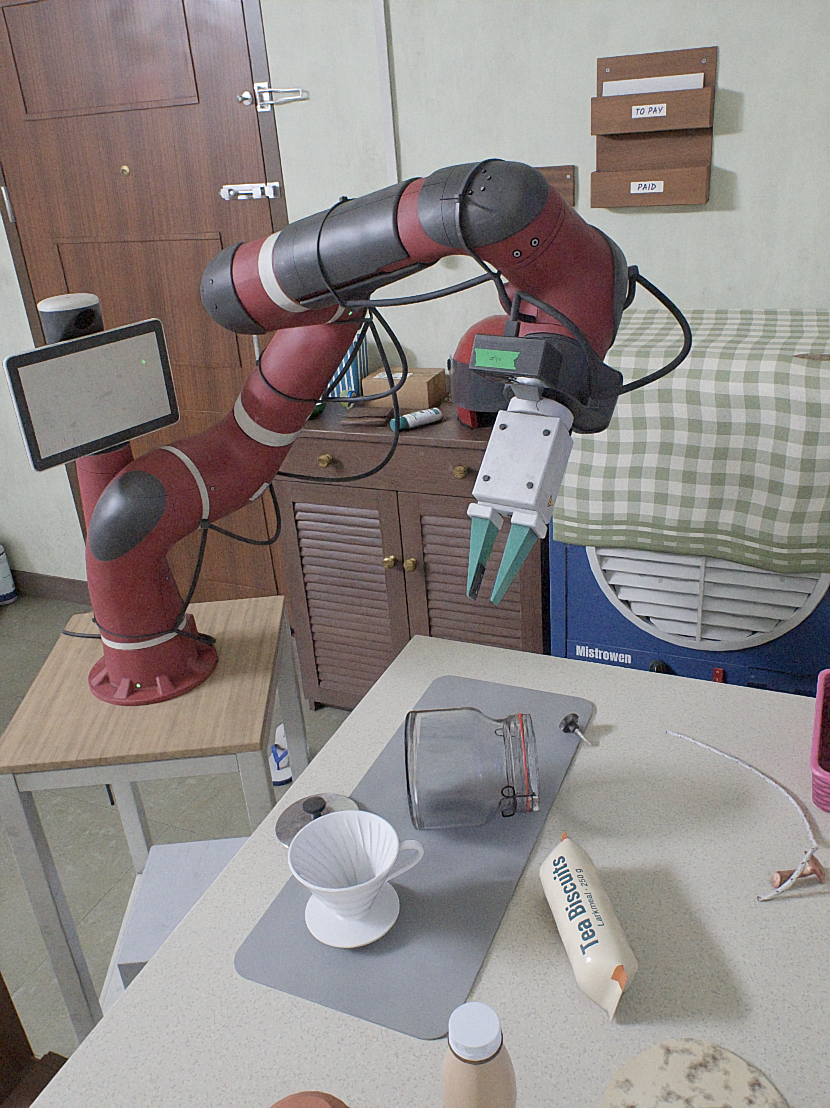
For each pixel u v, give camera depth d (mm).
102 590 1393
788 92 1888
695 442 1701
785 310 1942
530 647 2285
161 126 2497
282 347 1280
